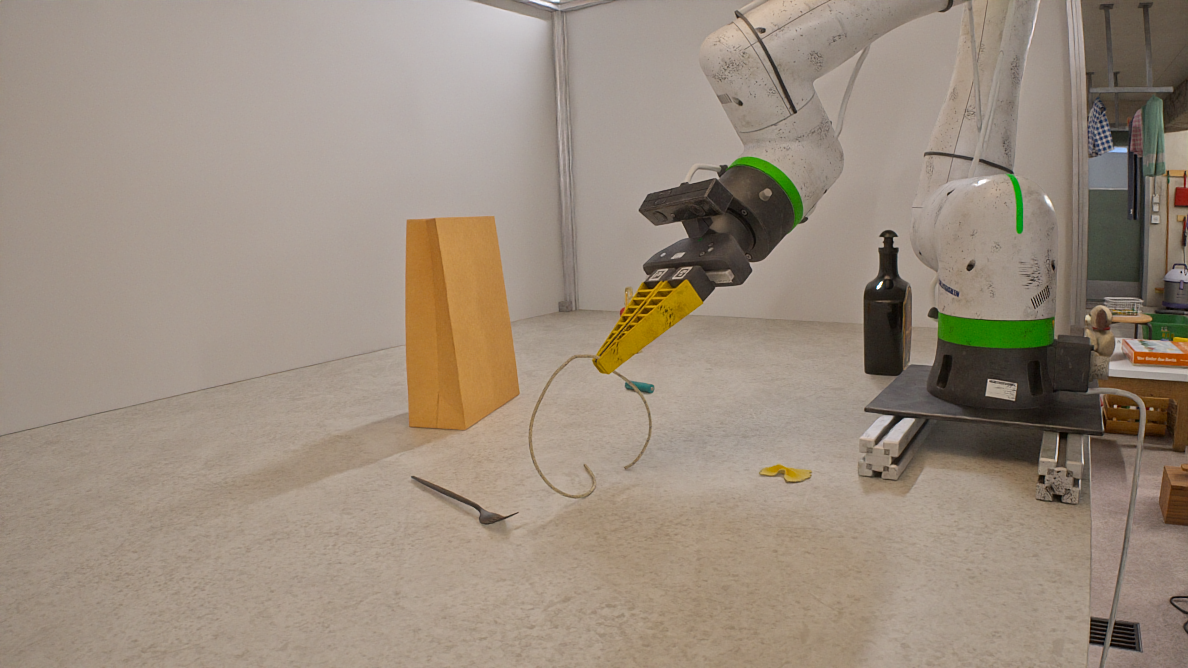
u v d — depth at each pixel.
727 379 1.157
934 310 0.844
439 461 0.819
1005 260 0.733
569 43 1.970
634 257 1.958
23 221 0.958
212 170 1.217
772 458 0.781
